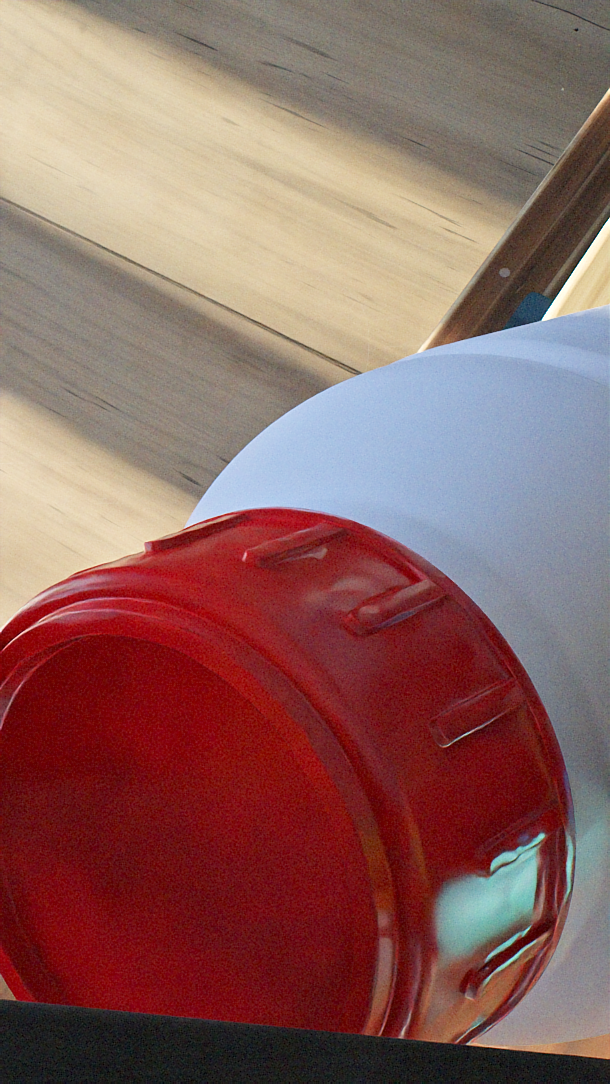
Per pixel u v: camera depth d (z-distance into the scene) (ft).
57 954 0.557
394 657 0.498
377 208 4.897
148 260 4.954
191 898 0.518
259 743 0.495
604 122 3.171
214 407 4.707
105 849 0.538
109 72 5.279
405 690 0.491
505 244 3.095
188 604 0.503
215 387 4.734
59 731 0.544
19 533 4.641
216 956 0.515
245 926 0.507
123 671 0.524
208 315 4.838
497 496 0.568
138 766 0.525
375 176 4.946
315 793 0.485
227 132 5.103
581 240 3.071
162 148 5.119
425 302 4.737
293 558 0.527
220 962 0.514
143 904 0.531
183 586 0.505
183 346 4.808
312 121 5.068
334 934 0.487
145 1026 0.282
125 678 0.524
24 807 0.558
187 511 4.584
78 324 4.899
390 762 0.472
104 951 0.544
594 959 0.559
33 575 4.579
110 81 5.263
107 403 4.770
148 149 5.126
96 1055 0.275
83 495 4.658
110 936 0.541
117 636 0.523
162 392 4.756
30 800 0.556
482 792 0.493
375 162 4.967
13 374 4.864
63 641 0.527
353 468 0.595
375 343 4.708
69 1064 0.274
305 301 4.804
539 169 4.862
